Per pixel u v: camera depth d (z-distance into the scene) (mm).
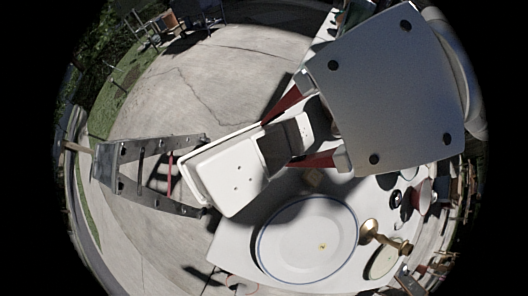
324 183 261
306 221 226
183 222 866
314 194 227
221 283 714
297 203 225
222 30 1521
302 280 178
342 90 54
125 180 269
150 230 803
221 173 70
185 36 1451
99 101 1338
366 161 59
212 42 1421
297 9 1854
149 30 2176
